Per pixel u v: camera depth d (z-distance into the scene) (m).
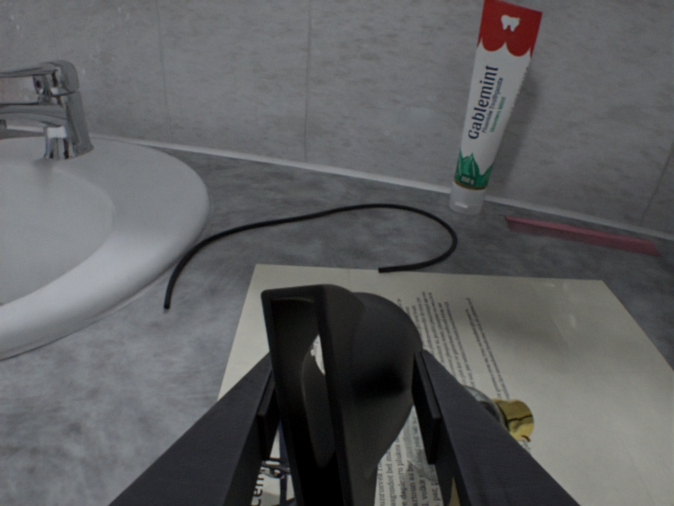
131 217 0.343
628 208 0.409
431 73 0.408
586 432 0.199
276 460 0.168
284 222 0.378
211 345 0.245
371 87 0.434
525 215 0.427
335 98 0.452
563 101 0.380
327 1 0.400
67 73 0.422
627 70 0.344
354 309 0.119
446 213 0.418
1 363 0.215
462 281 0.316
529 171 0.426
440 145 0.443
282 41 0.436
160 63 0.492
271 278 0.306
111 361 0.227
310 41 0.428
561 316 0.284
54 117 0.425
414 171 0.468
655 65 0.332
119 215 0.349
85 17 0.487
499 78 0.352
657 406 0.212
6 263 0.473
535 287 0.313
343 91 0.445
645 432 0.197
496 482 0.068
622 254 0.368
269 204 0.412
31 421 0.186
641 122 0.363
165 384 0.217
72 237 0.459
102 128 0.573
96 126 0.575
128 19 0.472
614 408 0.212
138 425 0.193
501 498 0.064
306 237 0.360
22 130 0.619
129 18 0.471
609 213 0.419
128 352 0.234
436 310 0.284
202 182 0.420
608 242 0.387
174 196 0.381
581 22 0.338
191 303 0.276
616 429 0.200
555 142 0.402
